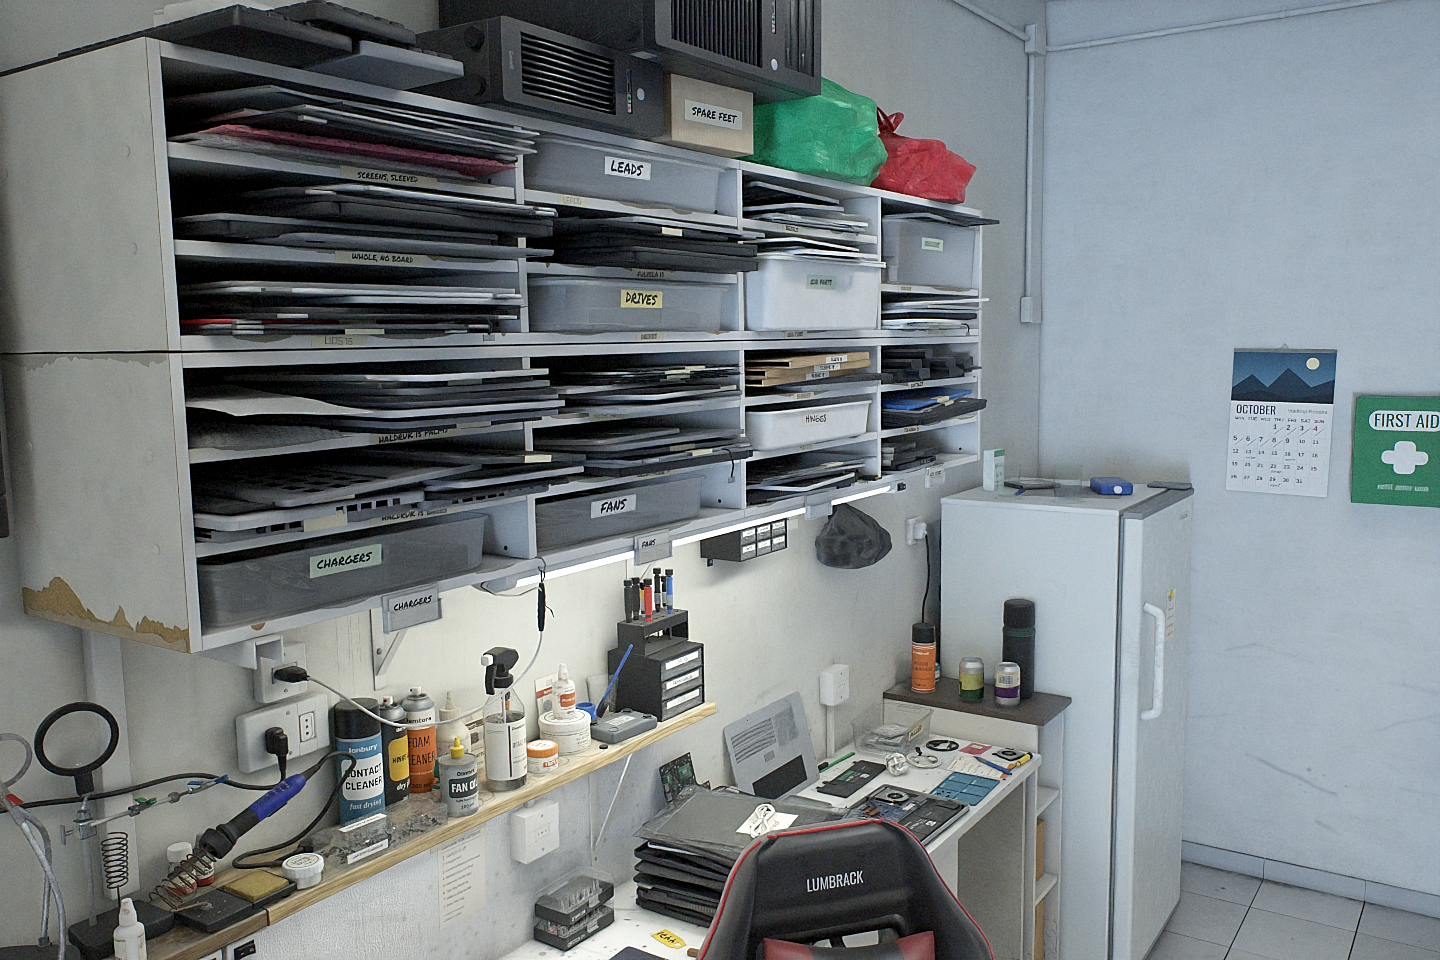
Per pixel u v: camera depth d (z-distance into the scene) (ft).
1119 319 13.159
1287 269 12.148
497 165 4.711
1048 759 10.627
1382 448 11.485
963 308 8.514
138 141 3.720
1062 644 10.547
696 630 8.237
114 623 4.134
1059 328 13.551
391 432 4.336
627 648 7.270
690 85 5.810
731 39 5.639
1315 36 11.776
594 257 5.341
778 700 9.210
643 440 5.655
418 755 5.983
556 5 5.484
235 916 4.776
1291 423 12.269
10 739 4.306
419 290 4.533
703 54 5.435
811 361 6.871
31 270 4.185
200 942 4.652
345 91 4.264
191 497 3.856
